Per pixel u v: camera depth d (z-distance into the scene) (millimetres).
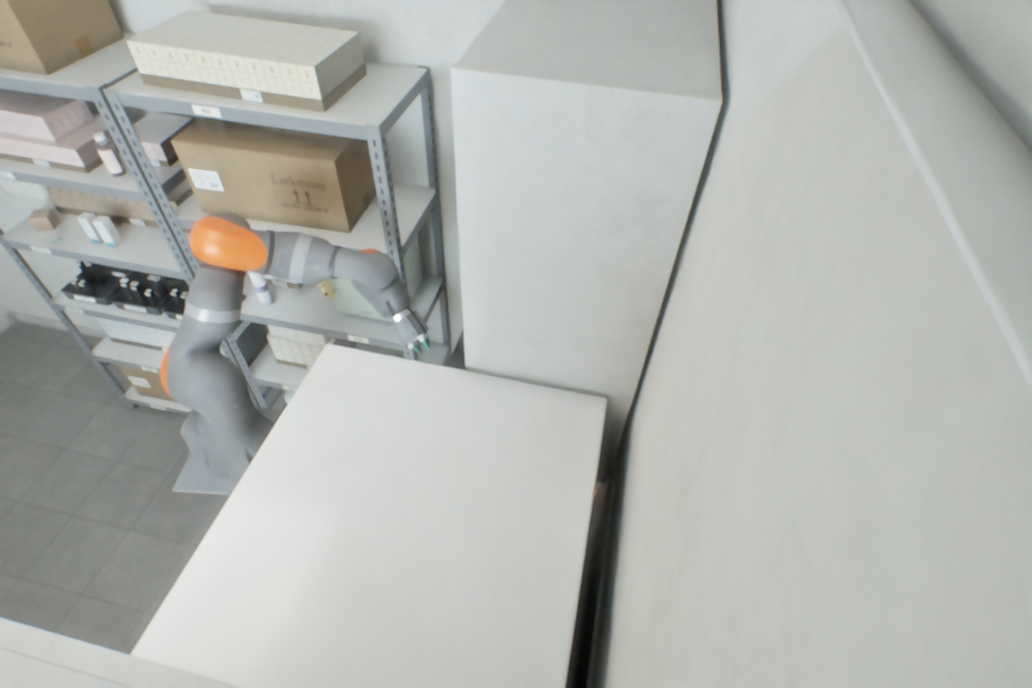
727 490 375
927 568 163
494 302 954
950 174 146
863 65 280
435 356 2709
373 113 1583
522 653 753
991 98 174
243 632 762
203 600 788
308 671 732
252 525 864
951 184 145
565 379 1056
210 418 1614
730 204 544
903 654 166
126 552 2566
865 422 213
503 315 972
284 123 1587
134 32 1955
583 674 1032
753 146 492
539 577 821
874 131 253
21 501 2720
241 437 1738
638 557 700
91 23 1795
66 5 1709
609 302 897
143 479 2815
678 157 703
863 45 222
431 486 916
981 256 127
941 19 213
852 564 203
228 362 1611
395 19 1727
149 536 2619
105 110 1692
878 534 190
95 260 2231
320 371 1074
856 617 194
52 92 1691
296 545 844
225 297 1518
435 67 1805
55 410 3083
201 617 773
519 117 712
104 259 2213
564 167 748
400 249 1854
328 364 1087
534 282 903
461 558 837
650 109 669
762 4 573
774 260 367
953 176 145
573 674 1260
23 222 2345
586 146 720
